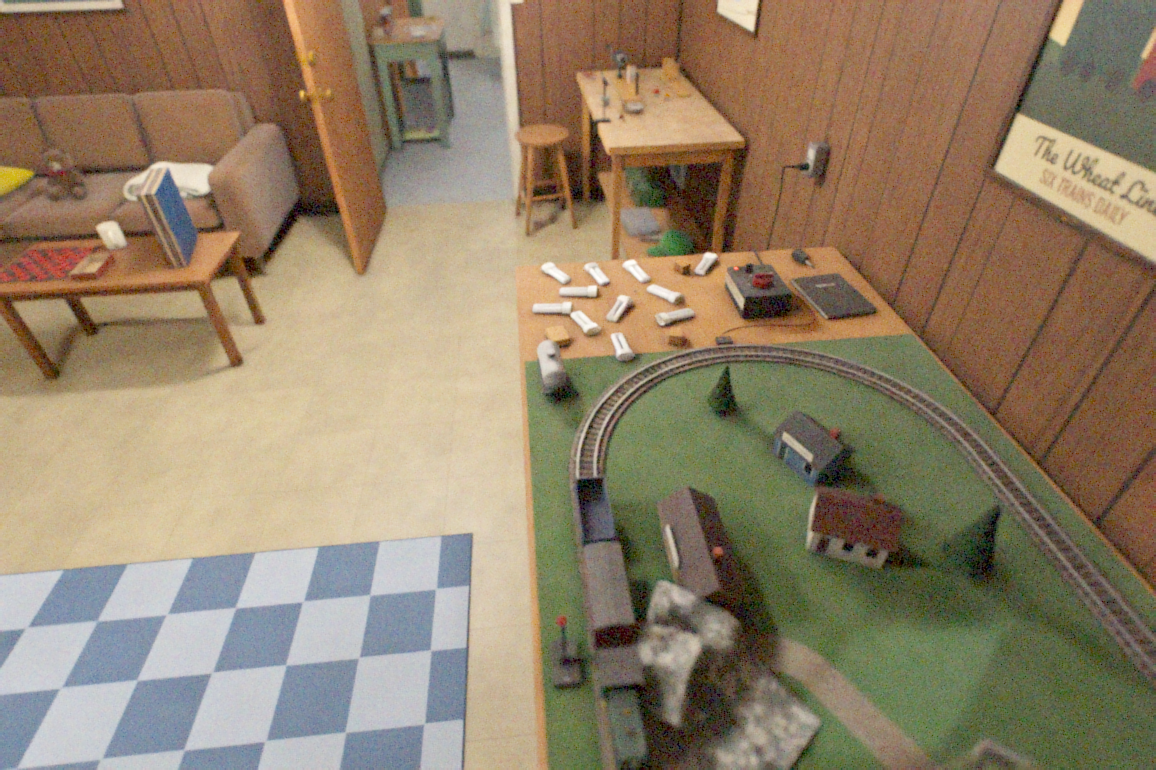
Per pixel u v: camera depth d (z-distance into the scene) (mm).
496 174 4629
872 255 1804
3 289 2464
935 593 1016
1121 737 842
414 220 4014
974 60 1350
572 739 852
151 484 2261
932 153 1509
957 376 1480
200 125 3438
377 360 2831
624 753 759
